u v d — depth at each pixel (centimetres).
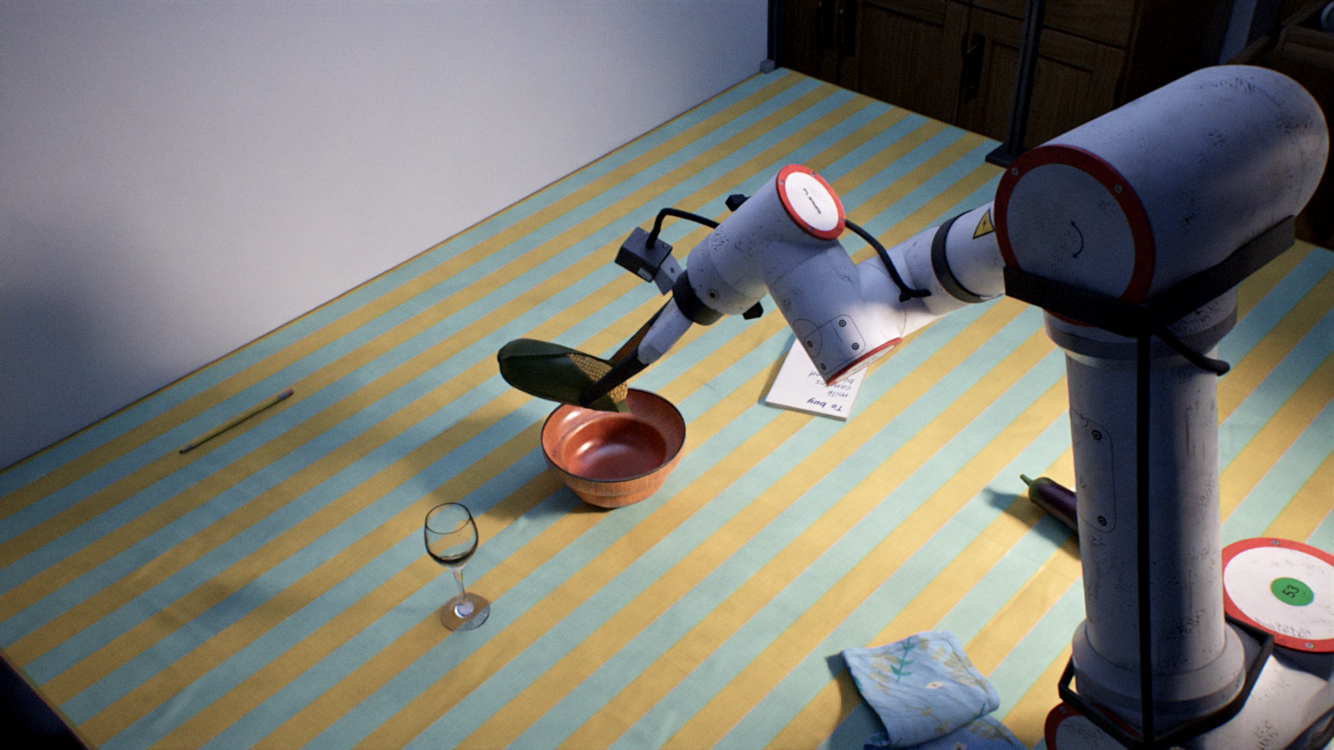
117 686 130.2
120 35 145.4
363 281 184.0
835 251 118.8
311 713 126.7
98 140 148.2
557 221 195.5
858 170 204.5
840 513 145.4
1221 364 85.1
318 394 164.8
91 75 144.8
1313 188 85.0
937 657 128.4
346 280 181.6
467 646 132.3
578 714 125.4
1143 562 84.2
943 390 161.6
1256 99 82.8
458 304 179.3
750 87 228.0
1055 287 82.8
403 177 181.9
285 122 164.6
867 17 288.2
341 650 132.5
